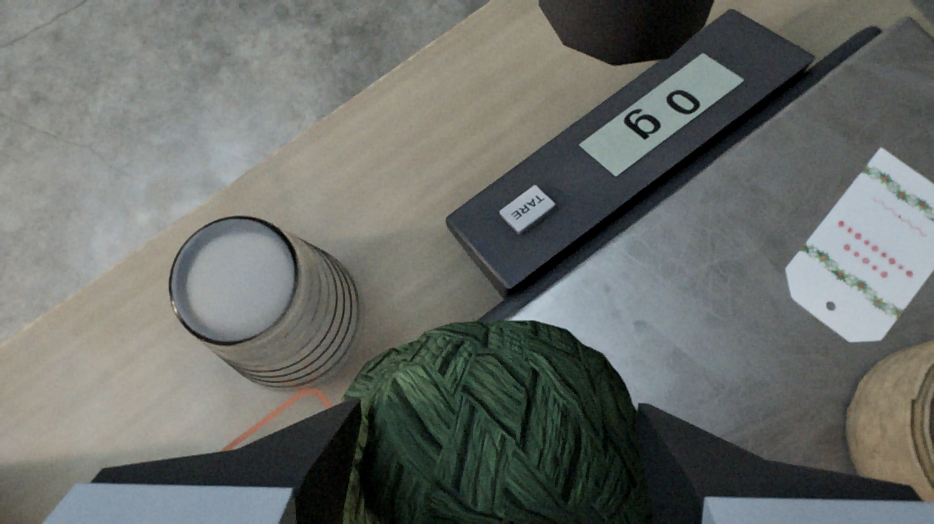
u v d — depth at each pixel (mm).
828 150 386
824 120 390
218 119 1434
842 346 364
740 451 154
